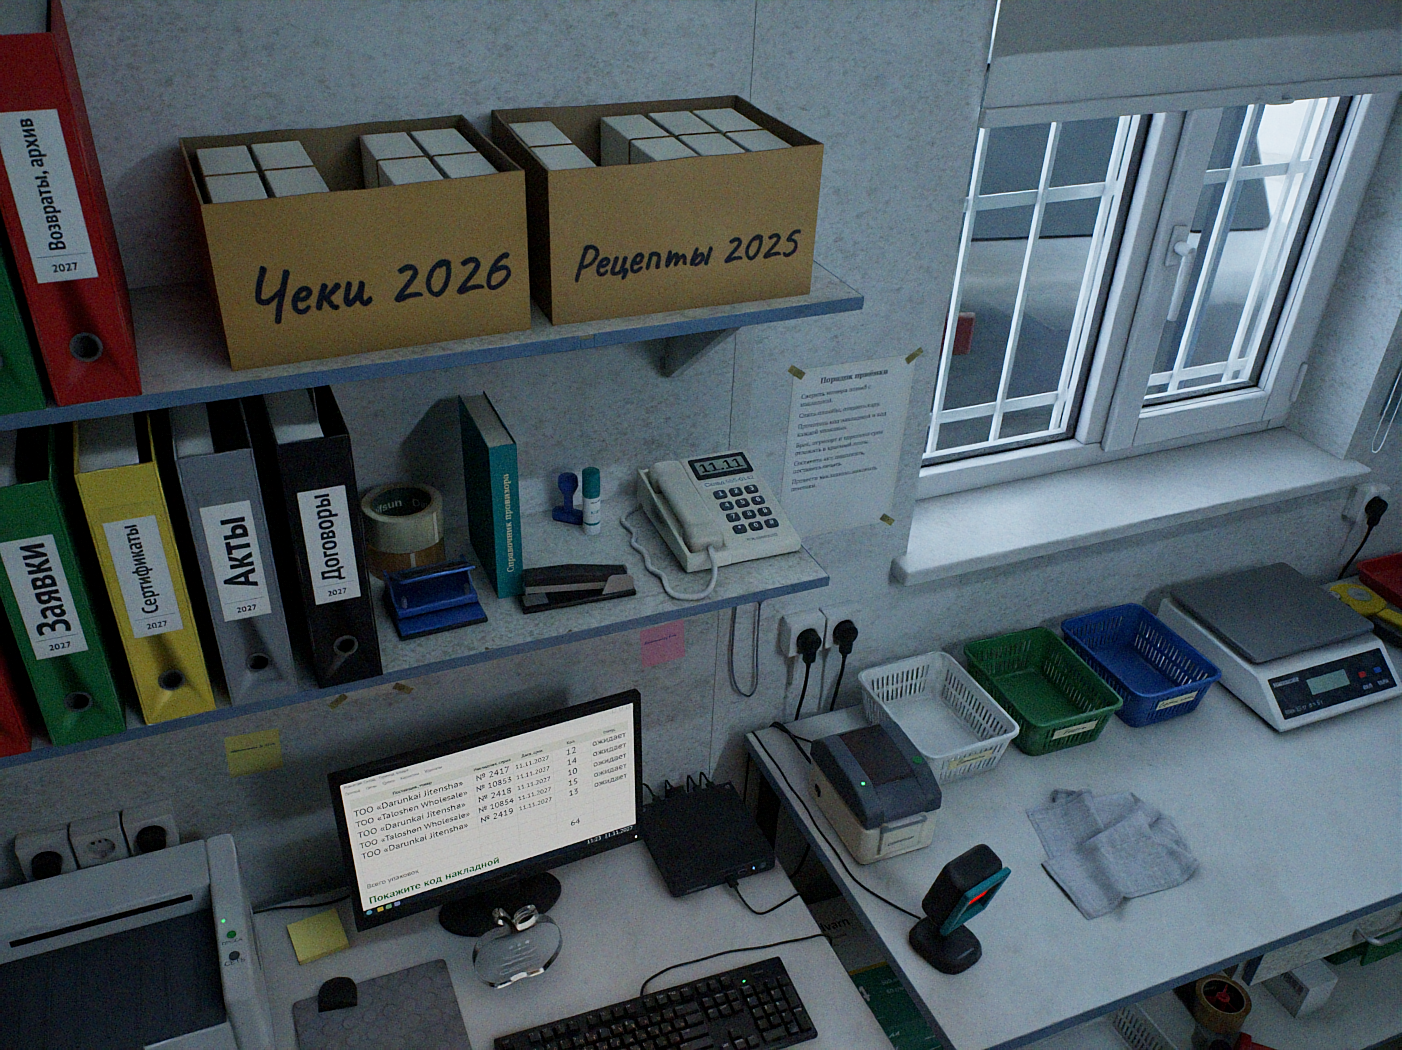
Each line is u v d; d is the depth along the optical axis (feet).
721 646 6.643
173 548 4.105
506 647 4.868
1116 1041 7.464
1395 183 7.151
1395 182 7.150
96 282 3.560
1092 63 5.471
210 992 5.130
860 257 5.634
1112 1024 7.543
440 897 5.866
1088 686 7.038
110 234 3.938
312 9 4.233
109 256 3.560
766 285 4.521
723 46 4.853
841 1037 5.695
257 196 3.808
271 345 3.944
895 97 5.260
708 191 4.236
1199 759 6.844
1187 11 5.512
